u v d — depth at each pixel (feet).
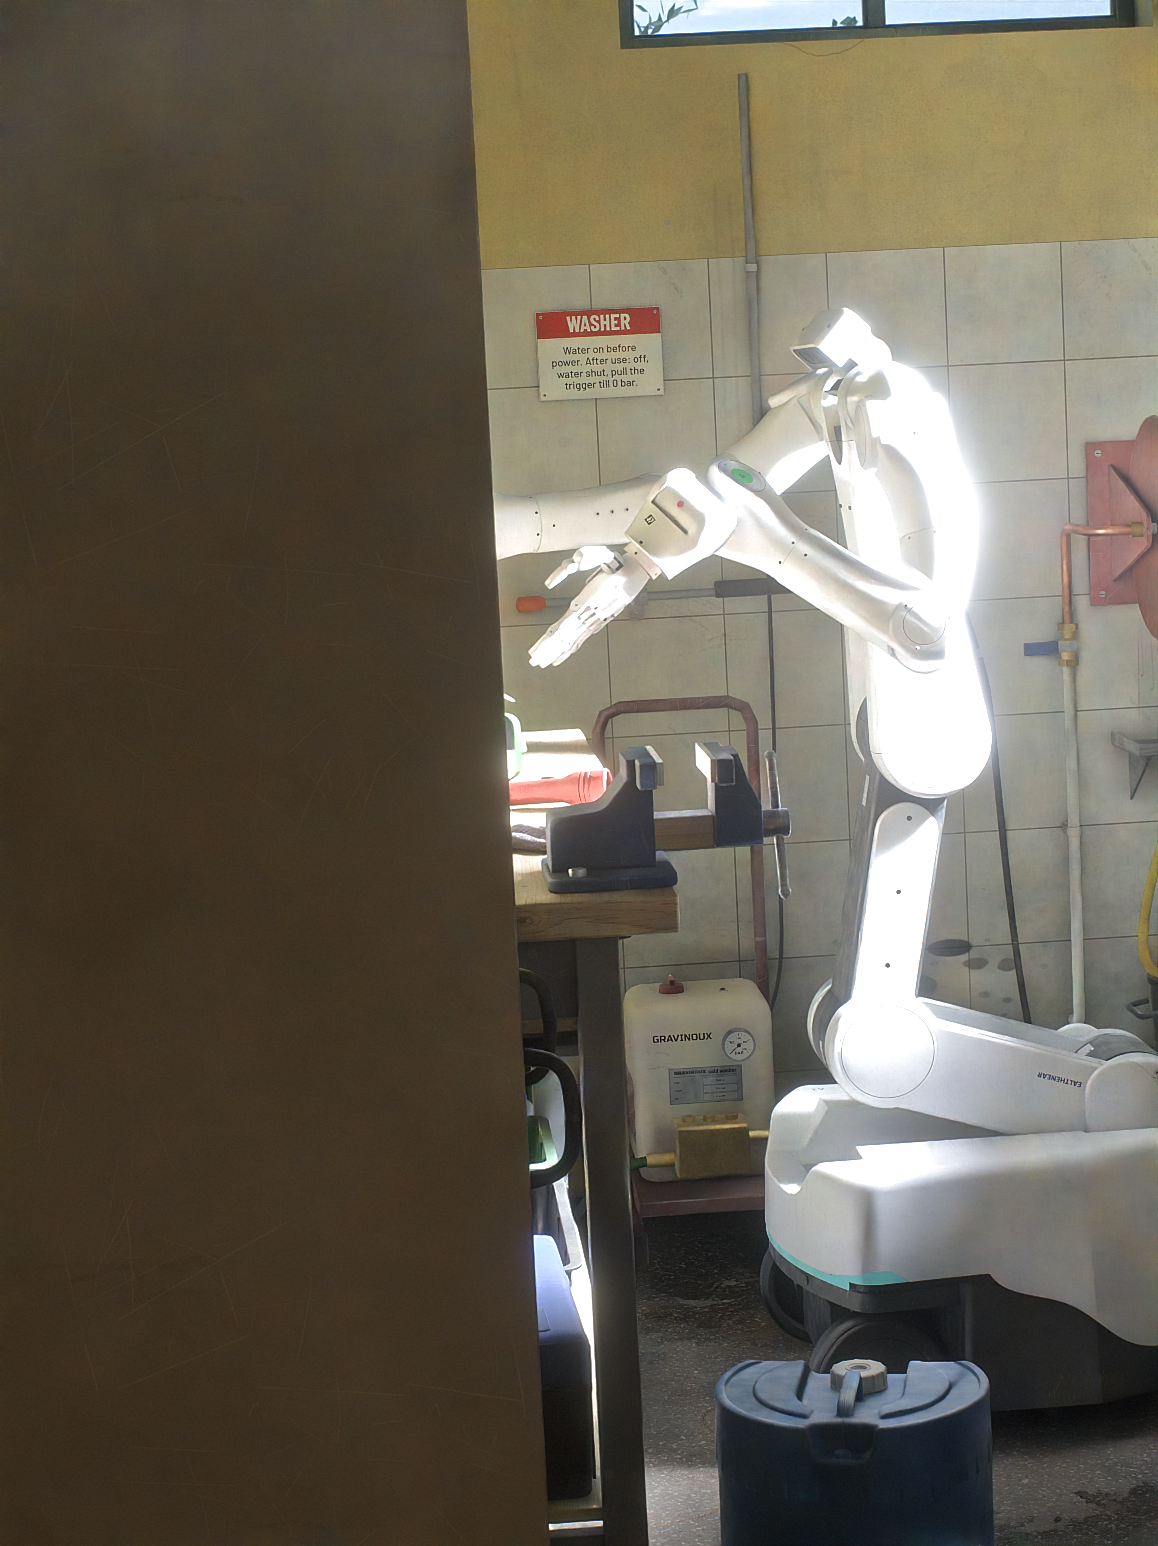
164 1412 6.077
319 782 5.941
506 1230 6.075
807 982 17.363
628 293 16.820
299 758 5.932
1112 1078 13.346
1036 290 16.958
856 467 13.090
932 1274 12.885
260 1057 6.000
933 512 12.347
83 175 5.770
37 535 5.848
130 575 5.868
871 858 13.358
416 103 5.792
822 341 13.039
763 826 10.223
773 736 17.062
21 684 5.881
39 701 5.887
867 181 16.826
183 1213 6.029
